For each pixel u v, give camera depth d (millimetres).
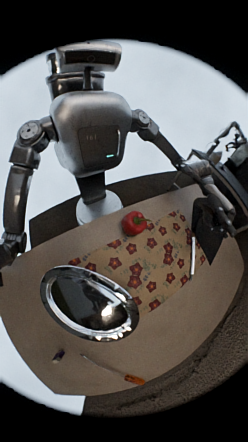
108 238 310
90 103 129
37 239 1051
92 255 285
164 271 271
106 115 181
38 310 192
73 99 102
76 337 169
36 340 130
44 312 193
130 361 128
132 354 144
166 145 378
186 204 396
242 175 813
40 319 178
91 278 244
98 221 333
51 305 200
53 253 279
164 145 380
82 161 324
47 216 1192
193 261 270
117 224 331
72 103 112
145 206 369
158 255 292
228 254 293
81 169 362
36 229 1105
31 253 270
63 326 171
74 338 166
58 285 237
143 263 281
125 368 110
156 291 245
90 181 702
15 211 230
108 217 341
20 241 268
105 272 266
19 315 163
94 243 302
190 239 319
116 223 333
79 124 181
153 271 271
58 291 230
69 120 156
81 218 888
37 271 248
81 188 733
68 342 155
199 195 444
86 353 141
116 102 146
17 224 249
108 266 274
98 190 847
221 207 163
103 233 316
